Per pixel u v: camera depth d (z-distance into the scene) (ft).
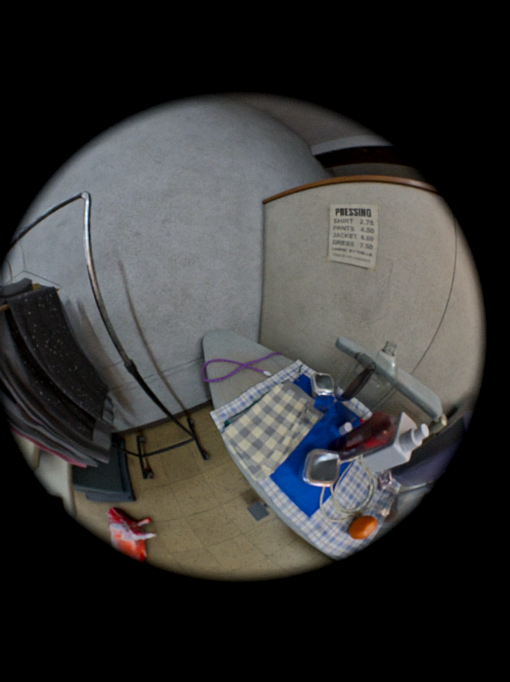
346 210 0.768
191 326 2.349
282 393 1.114
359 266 1.033
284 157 1.040
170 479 1.638
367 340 1.219
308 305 1.976
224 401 1.117
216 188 1.237
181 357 2.520
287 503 0.321
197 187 1.101
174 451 2.374
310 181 1.729
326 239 1.249
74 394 0.516
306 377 1.321
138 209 0.889
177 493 1.339
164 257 1.522
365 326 1.211
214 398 1.151
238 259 2.206
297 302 2.159
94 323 1.235
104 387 1.119
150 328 1.900
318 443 0.677
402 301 0.670
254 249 2.260
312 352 2.169
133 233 1.061
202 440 2.794
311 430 0.791
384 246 0.628
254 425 0.864
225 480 1.840
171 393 2.778
